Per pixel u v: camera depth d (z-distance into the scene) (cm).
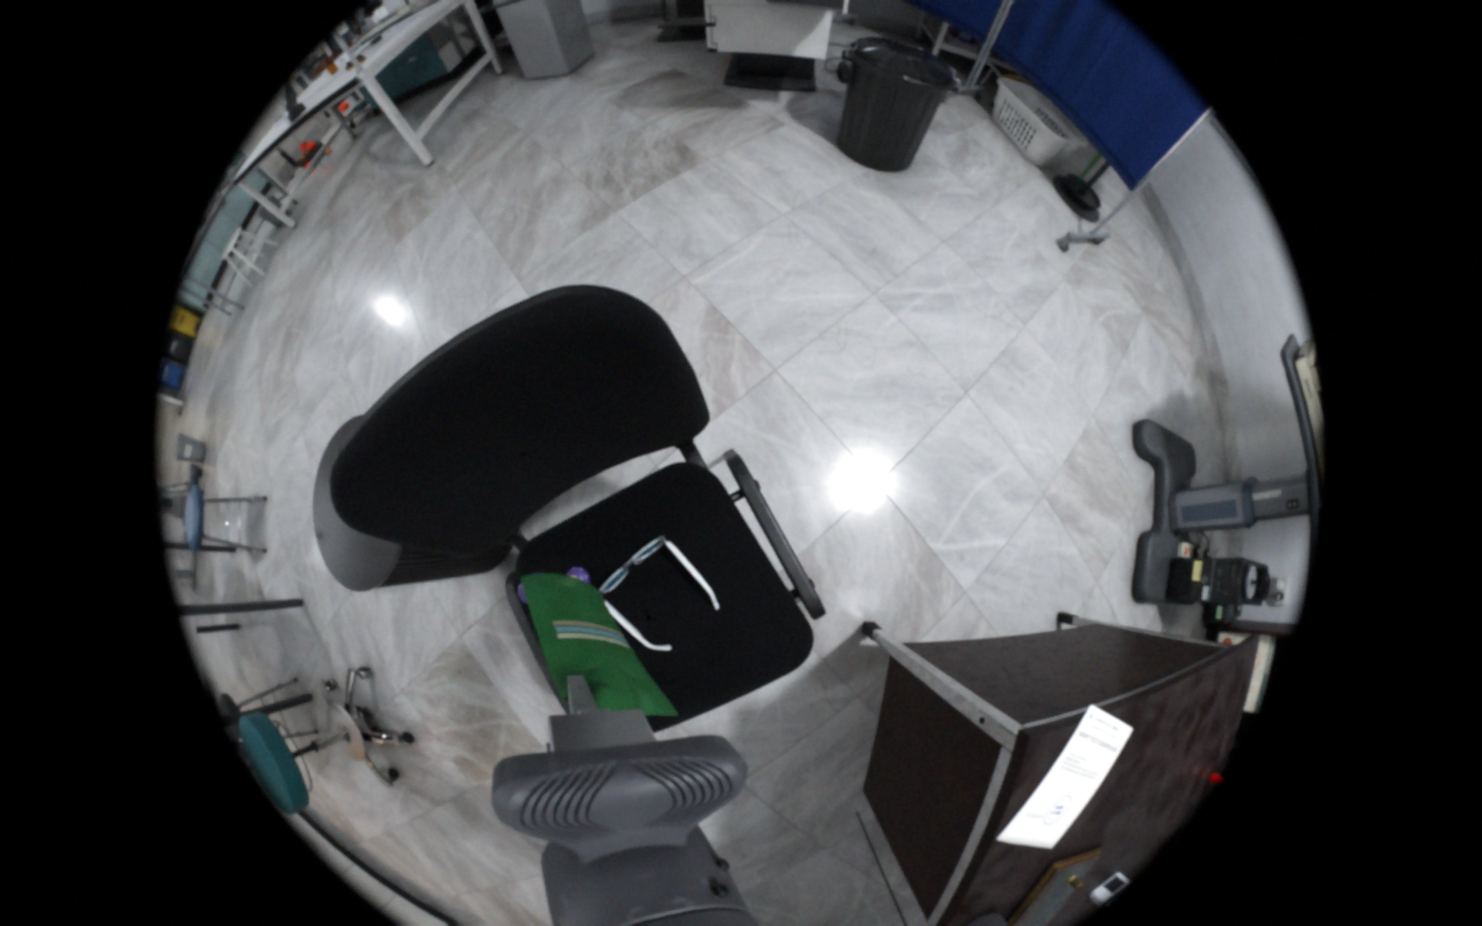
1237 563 60.2
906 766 59.1
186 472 110.2
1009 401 114.4
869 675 99.3
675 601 58.6
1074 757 27.8
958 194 132.2
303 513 107.1
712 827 89.1
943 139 140.3
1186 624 95.2
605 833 8.6
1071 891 20.0
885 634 89.0
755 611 58.3
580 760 9.7
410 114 162.3
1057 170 141.2
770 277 122.3
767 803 91.1
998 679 54.2
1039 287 123.7
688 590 58.9
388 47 71.3
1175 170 109.8
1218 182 78.4
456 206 134.1
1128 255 131.0
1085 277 126.0
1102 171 111.4
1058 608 100.9
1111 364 117.9
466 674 98.1
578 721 14.6
